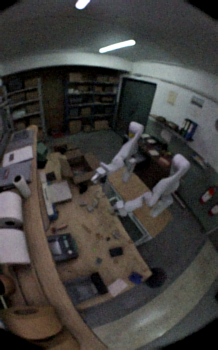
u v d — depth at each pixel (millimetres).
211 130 1309
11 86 1785
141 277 626
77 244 833
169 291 895
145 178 2431
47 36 715
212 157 1417
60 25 497
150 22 356
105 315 678
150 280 1077
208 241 1456
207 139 1435
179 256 1359
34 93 2268
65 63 1807
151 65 1854
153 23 358
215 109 1094
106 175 782
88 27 625
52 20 356
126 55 1857
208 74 884
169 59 1254
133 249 833
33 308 105
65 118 3719
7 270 192
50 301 160
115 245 857
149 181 2330
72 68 2602
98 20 463
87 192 1236
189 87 1346
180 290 852
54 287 204
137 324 491
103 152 3266
